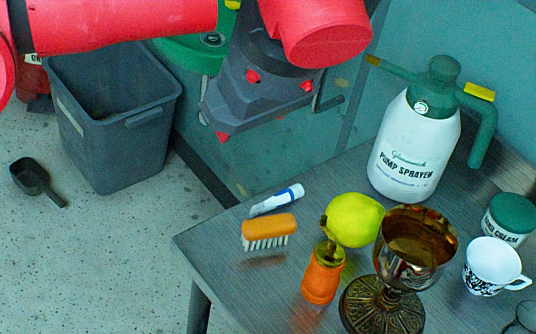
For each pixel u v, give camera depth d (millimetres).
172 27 511
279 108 702
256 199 1267
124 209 2325
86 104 2448
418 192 1277
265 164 2070
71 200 2319
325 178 1324
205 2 502
